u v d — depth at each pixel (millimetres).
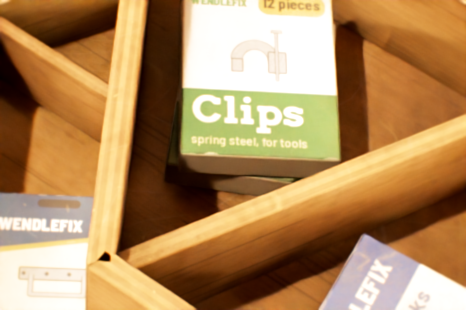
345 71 400
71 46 592
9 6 550
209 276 343
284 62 373
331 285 362
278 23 379
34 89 566
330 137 361
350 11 401
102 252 310
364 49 405
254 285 360
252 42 375
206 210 370
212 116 361
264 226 332
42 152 562
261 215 327
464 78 392
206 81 366
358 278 340
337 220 353
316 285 362
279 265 360
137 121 383
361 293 338
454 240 374
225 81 367
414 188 360
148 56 396
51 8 565
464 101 399
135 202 369
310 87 369
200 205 371
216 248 329
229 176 366
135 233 364
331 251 368
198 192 373
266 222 330
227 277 349
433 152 345
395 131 391
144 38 383
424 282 341
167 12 405
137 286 307
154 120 384
